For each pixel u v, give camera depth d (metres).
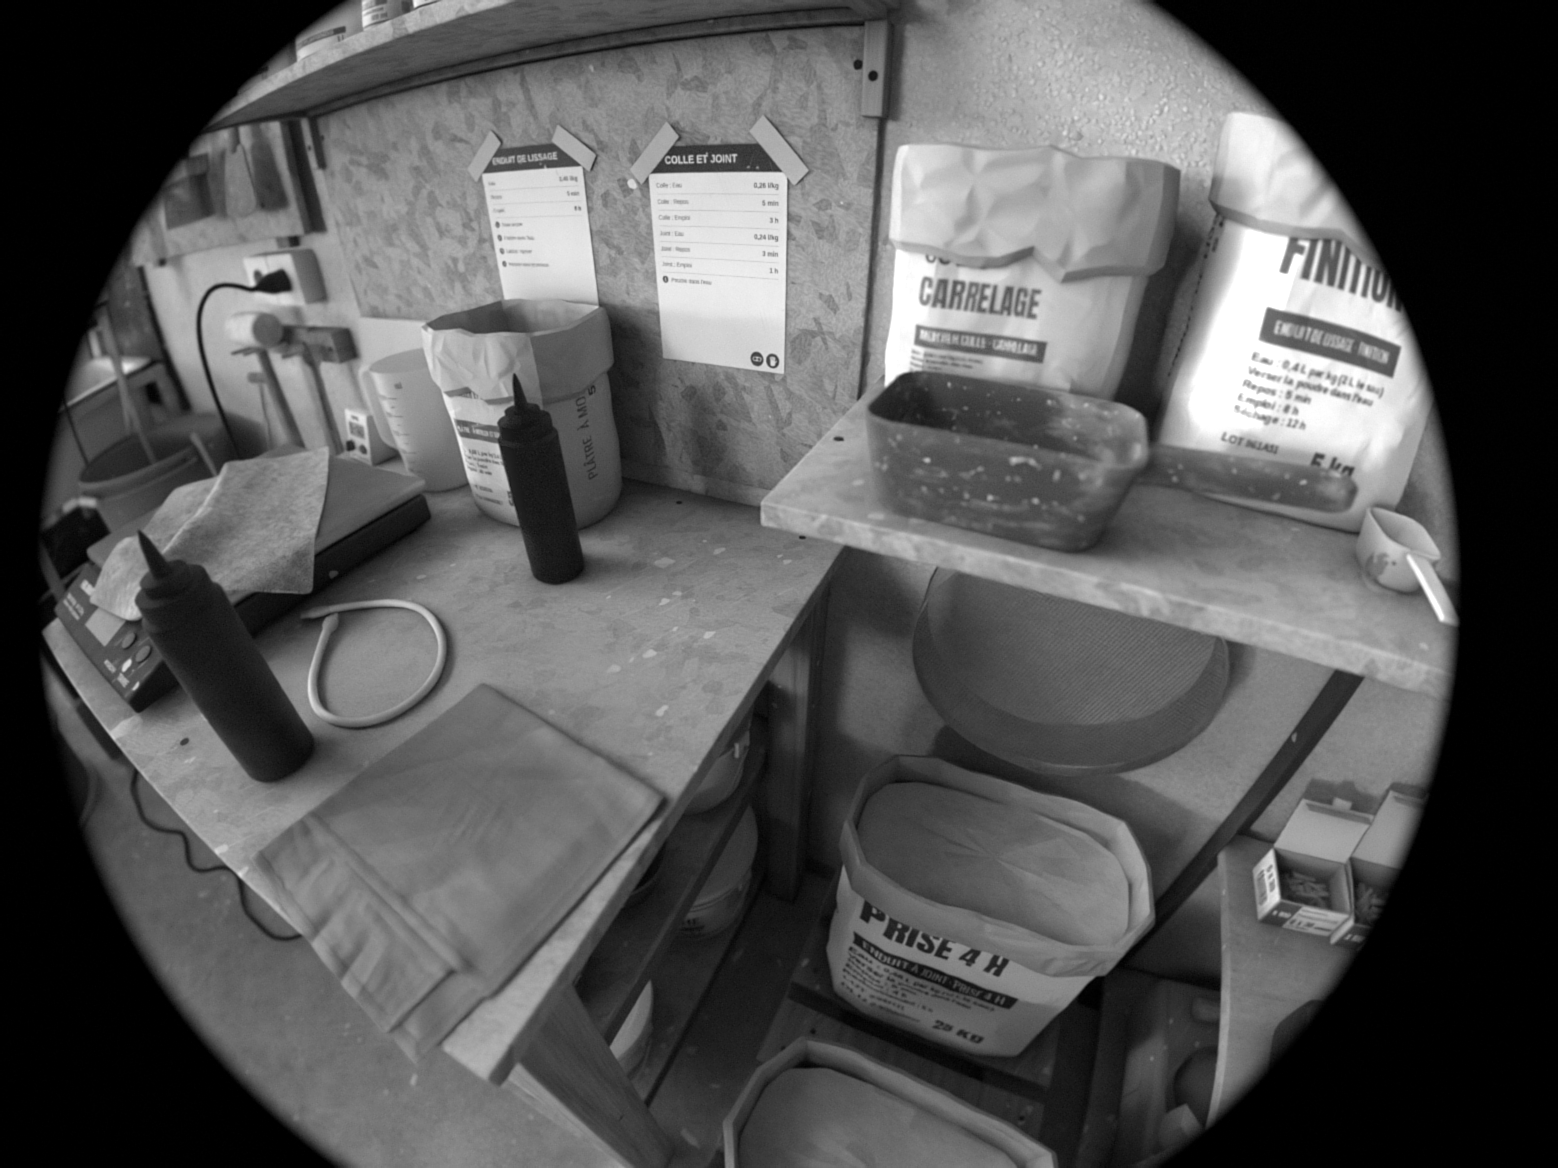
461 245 0.722
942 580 0.605
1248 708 0.614
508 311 0.701
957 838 0.702
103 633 0.515
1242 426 0.356
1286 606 0.301
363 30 0.456
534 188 0.637
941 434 0.328
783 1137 0.582
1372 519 0.315
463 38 0.455
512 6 0.372
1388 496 0.335
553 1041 0.383
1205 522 0.370
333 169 0.740
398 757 0.445
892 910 0.647
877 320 0.577
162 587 0.333
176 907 1.077
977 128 0.454
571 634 0.566
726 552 0.674
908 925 0.652
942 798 0.750
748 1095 0.573
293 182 0.759
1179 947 0.861
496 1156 0.803
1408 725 0.530
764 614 0.586
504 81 0.580
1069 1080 0.876
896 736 0.878
